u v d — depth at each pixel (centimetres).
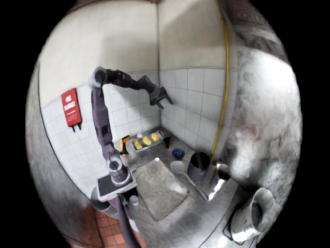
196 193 41.9
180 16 40.5
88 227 34.4
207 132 58.1
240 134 36.2
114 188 36.6
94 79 20.9
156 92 48.3
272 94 14.3
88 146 68.0
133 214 32.1
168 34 59.6
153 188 46.6
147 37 66.6
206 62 43.8
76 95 46.9
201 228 23.9
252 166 29.4
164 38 65.7
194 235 21.5
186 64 57.6
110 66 59.9
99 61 51.7
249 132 30.9
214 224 23.5
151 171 57.5
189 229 24.9
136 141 79.3
